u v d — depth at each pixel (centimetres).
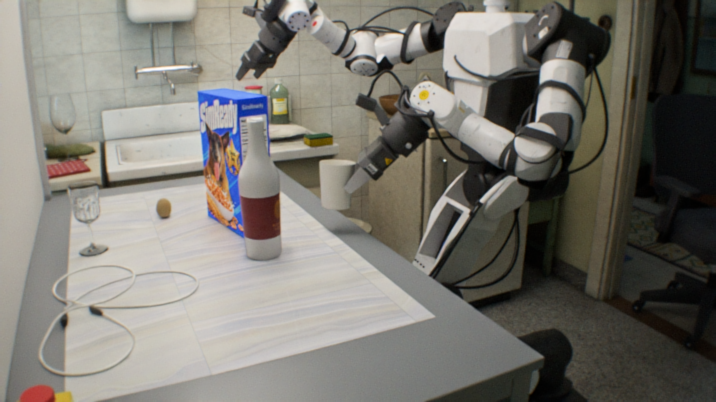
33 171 135.5
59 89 201.1
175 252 115.3
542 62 109.3
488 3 126.0
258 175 105.6
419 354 79.7
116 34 204.8
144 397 69.3
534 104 110.3
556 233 283.5
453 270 139.4
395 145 117.3
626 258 305.7
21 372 72.7
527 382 79.6
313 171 202.8
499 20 118.2
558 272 284.9
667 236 226.1
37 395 56.3
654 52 404.1
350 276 104.6
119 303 93.5
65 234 125.0
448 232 145.4
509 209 135.7
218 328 86.4
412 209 231.9
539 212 272.1
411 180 229.2
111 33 203.9
